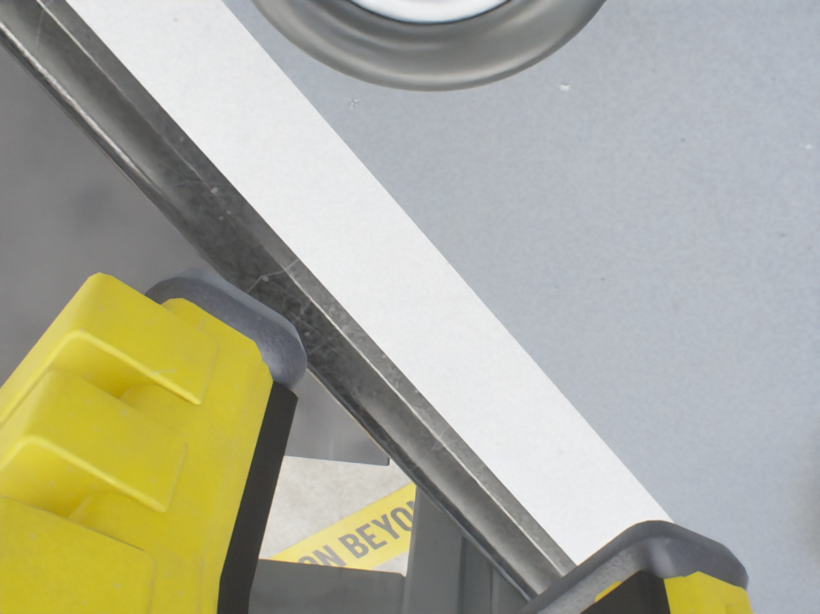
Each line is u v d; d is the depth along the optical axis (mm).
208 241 302
